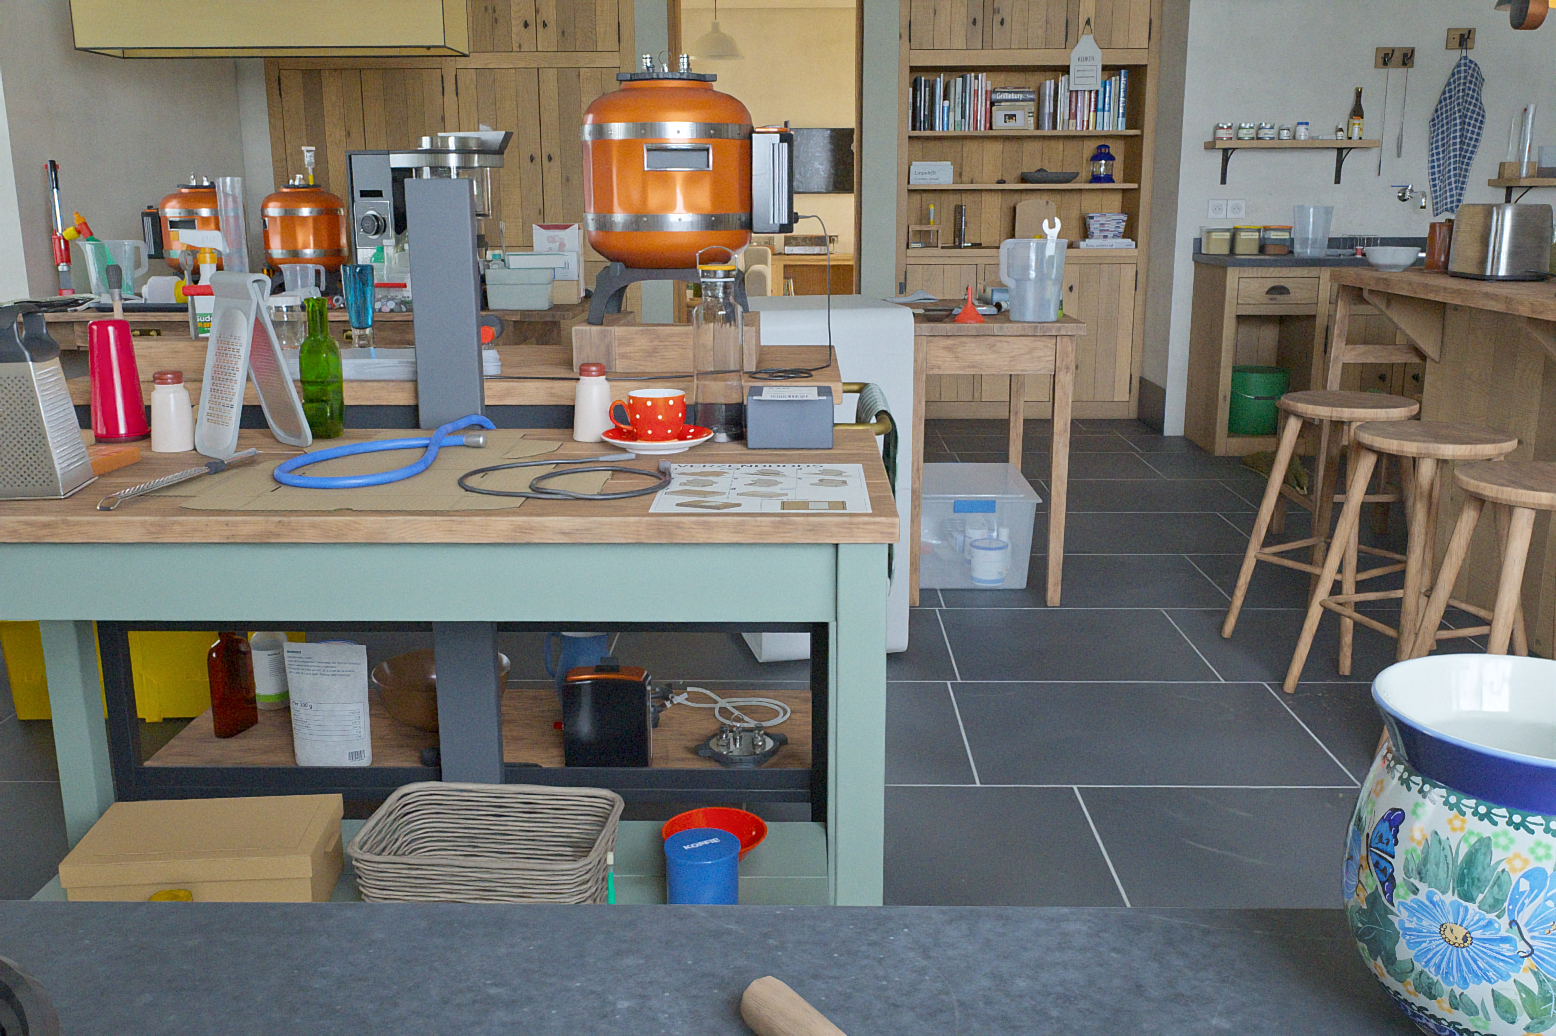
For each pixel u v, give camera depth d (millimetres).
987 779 2784
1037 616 3845
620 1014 417
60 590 1596
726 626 2270
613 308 2514
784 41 11791
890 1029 409
